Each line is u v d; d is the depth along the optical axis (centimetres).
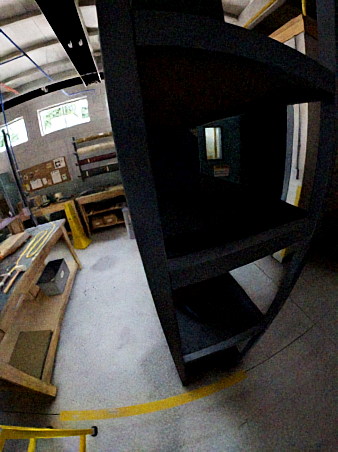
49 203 281.0
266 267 184.2
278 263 185.4
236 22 126.7
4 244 134.4
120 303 166.5
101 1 7.4
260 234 32.3
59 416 59.9
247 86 30.1
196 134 50.7
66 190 330.0
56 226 176.0
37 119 241.1
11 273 96.2
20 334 104.2
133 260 236.9
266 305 136.7
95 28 128.1
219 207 41.8
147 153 17.1
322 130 24.7
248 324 64.8
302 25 57.2
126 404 74.7
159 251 23.5
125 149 16.3
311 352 81.5
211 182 78.8
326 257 170.2
